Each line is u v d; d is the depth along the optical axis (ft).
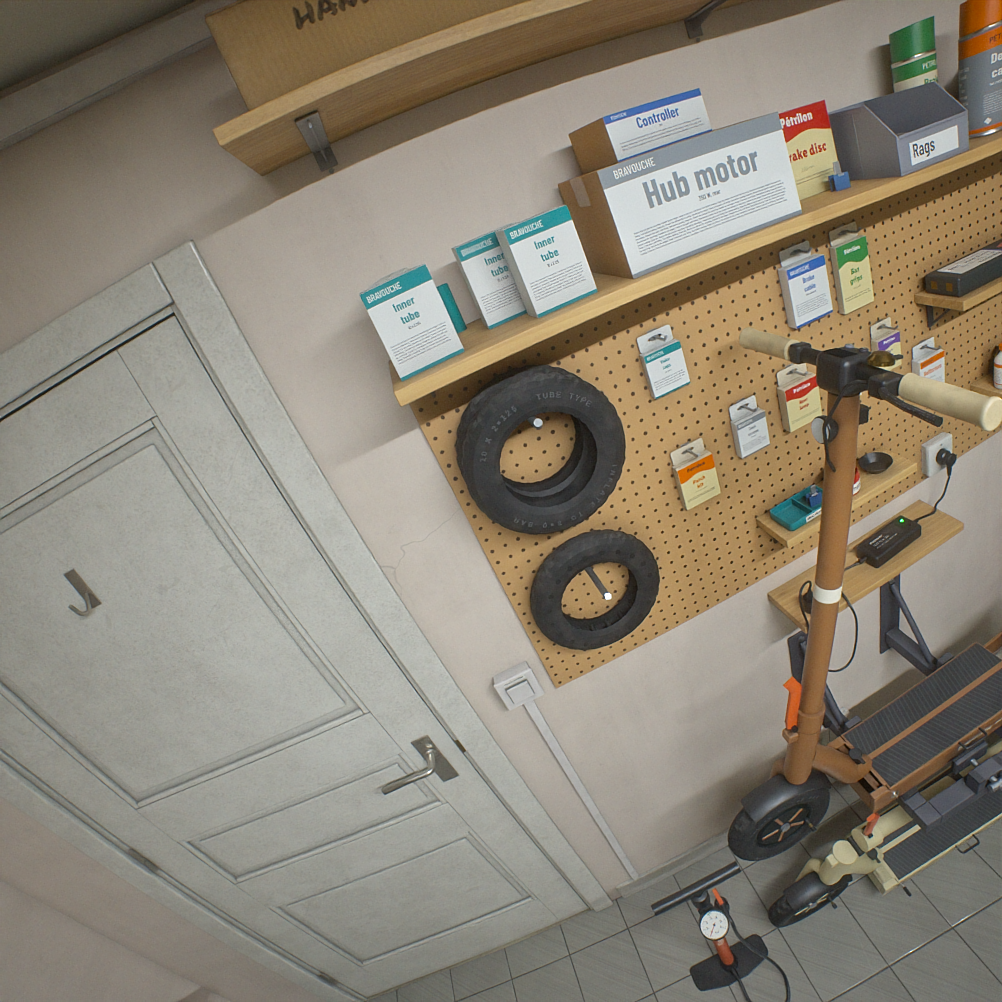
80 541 2.722
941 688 3.702
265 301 2.505
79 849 3.417
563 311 2.206
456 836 4.299
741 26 2.466
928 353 3.465
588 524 3.348
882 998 3.783
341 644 3.322
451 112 2.371
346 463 2.900
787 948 4.310
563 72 2.399
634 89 2.497
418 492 3.056
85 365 2.408
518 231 2.111
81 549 2.739
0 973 3.209
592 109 2.498
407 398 2.157
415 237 2.560
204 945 4.217
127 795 3.426
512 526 2.785
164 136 2.113
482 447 2.587
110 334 2.324
